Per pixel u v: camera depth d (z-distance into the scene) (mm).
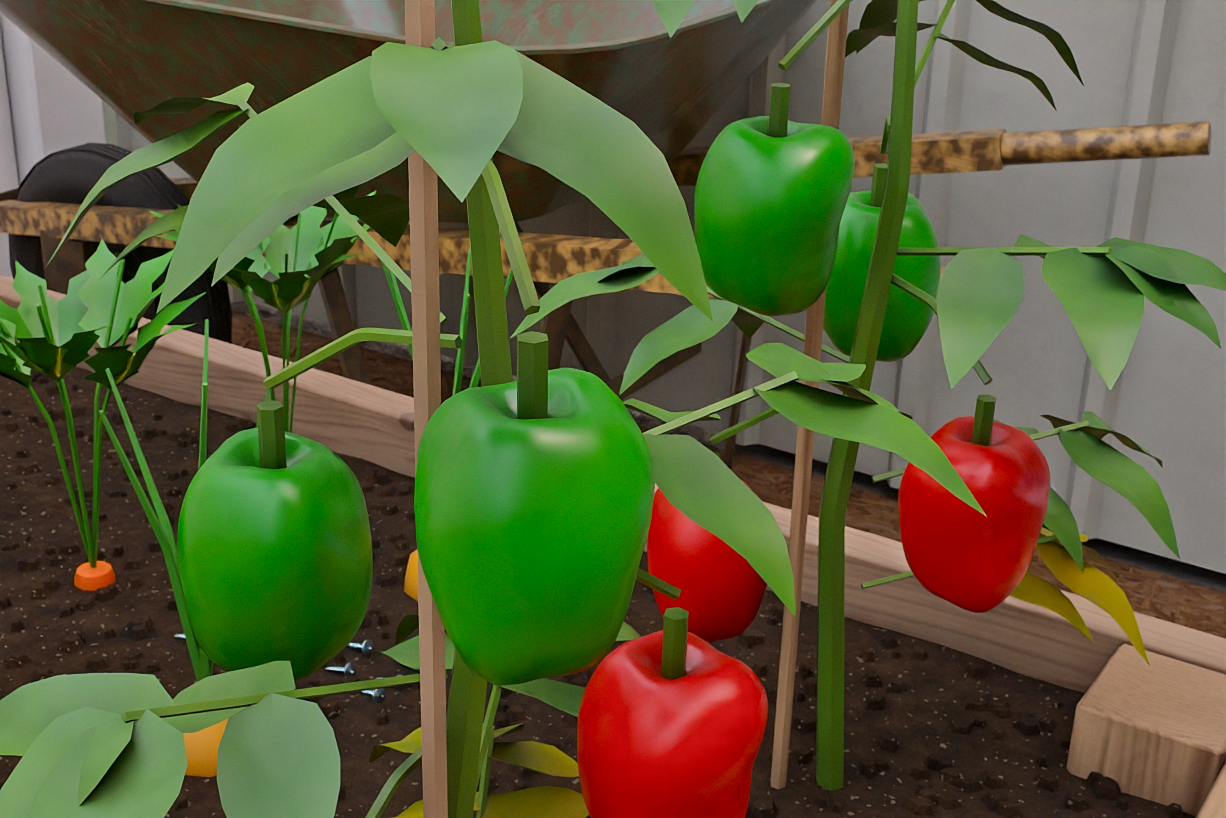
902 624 1180
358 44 1508
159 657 1130
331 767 558
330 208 641
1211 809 928
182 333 1524
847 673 1138
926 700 1107
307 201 454
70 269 2189
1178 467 1973
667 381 2325
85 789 523
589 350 2148
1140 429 1982
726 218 798
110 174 643
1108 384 733
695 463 625
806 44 801
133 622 1161
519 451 486
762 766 1038
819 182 789
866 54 2011
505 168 1599
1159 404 1960
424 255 534
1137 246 792
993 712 1094
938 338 2083
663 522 962
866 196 978
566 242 1581
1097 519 2047
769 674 1132
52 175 2221
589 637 512
